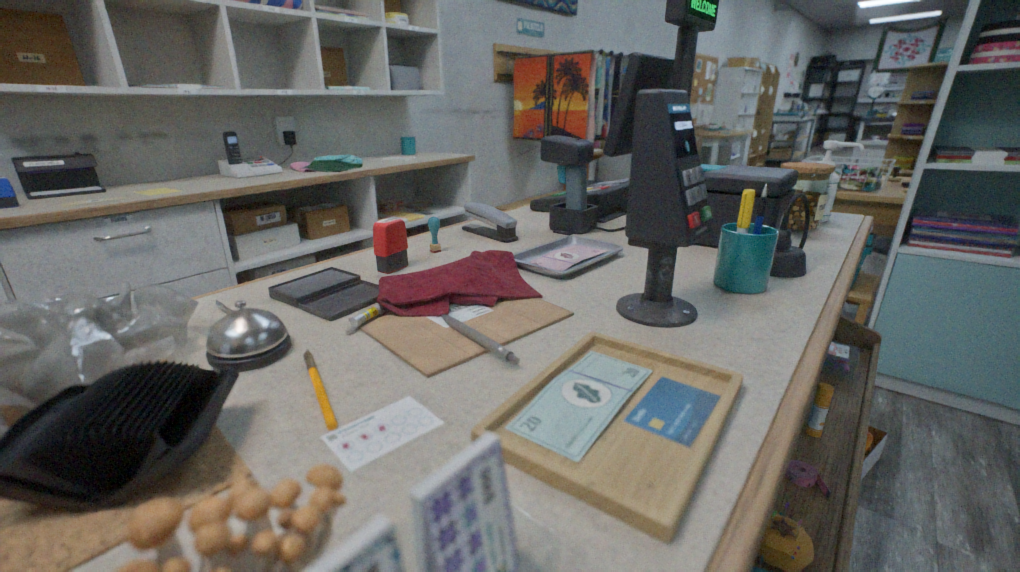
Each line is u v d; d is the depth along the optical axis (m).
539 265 0.765
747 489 0.324
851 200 2.194
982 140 1.822
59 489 0.312
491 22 3.039
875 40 11.644
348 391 0.445
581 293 0.664
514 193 3.623
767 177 0.769
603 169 4.471
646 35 4.708
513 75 3.256
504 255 0.754
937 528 1.359
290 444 0.376
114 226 1.406
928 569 1.243
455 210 2.547
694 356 0.495
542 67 2.982
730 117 6.623
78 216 1.321
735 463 0.347
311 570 0.173
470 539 0.230
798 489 0.700
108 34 1.426
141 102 1.757
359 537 0.187
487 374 0.470
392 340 0.532
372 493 0.327
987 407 1.820
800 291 0.657
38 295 1.314
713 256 0.812
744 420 0.394
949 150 1.721
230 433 0.390
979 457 1.623
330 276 0.708
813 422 0.802
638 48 4.639
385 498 0.322
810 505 0.672
